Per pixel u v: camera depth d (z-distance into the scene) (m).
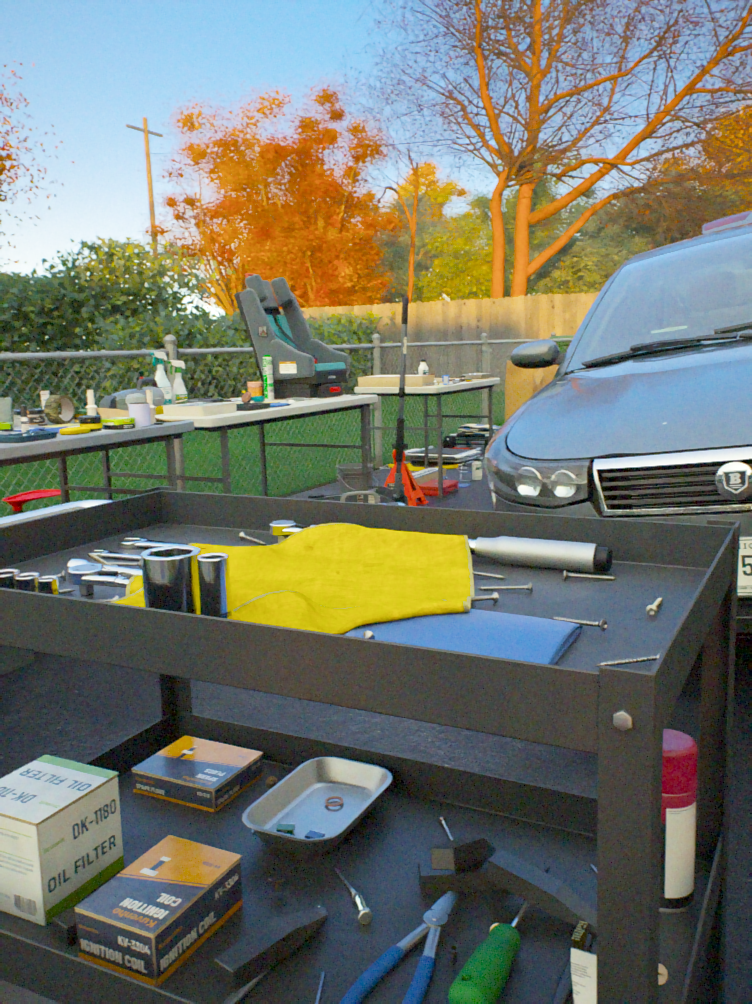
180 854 0.879
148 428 3.289
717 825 0.917
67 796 0.887
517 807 1.019
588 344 3.907
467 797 1.047
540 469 2.719
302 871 0.931
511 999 0.746
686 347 3.404
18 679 2.843
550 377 9.252
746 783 2.061
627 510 2.503
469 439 8.270
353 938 0.826
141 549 1.039
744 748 2.232
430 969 0.770
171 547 0.716
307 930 0.813
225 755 1.130
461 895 0.884
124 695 2.682
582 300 16.611
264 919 0.857
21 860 0.858
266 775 1.139
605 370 3.425
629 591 0.811
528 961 0.790
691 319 4.792
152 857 0.875
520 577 0.869
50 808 0.866
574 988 0.622
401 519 1.024
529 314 17.109
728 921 1.585
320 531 1.006
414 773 1.075
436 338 18.063
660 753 0.507
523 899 0.875
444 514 0.998
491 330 17.508
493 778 1.026
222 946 0.821
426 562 0.927
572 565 0.875
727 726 0.871
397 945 0.802
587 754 2.217
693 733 2.321
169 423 3.415
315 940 0.825
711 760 0.911
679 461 2.429
